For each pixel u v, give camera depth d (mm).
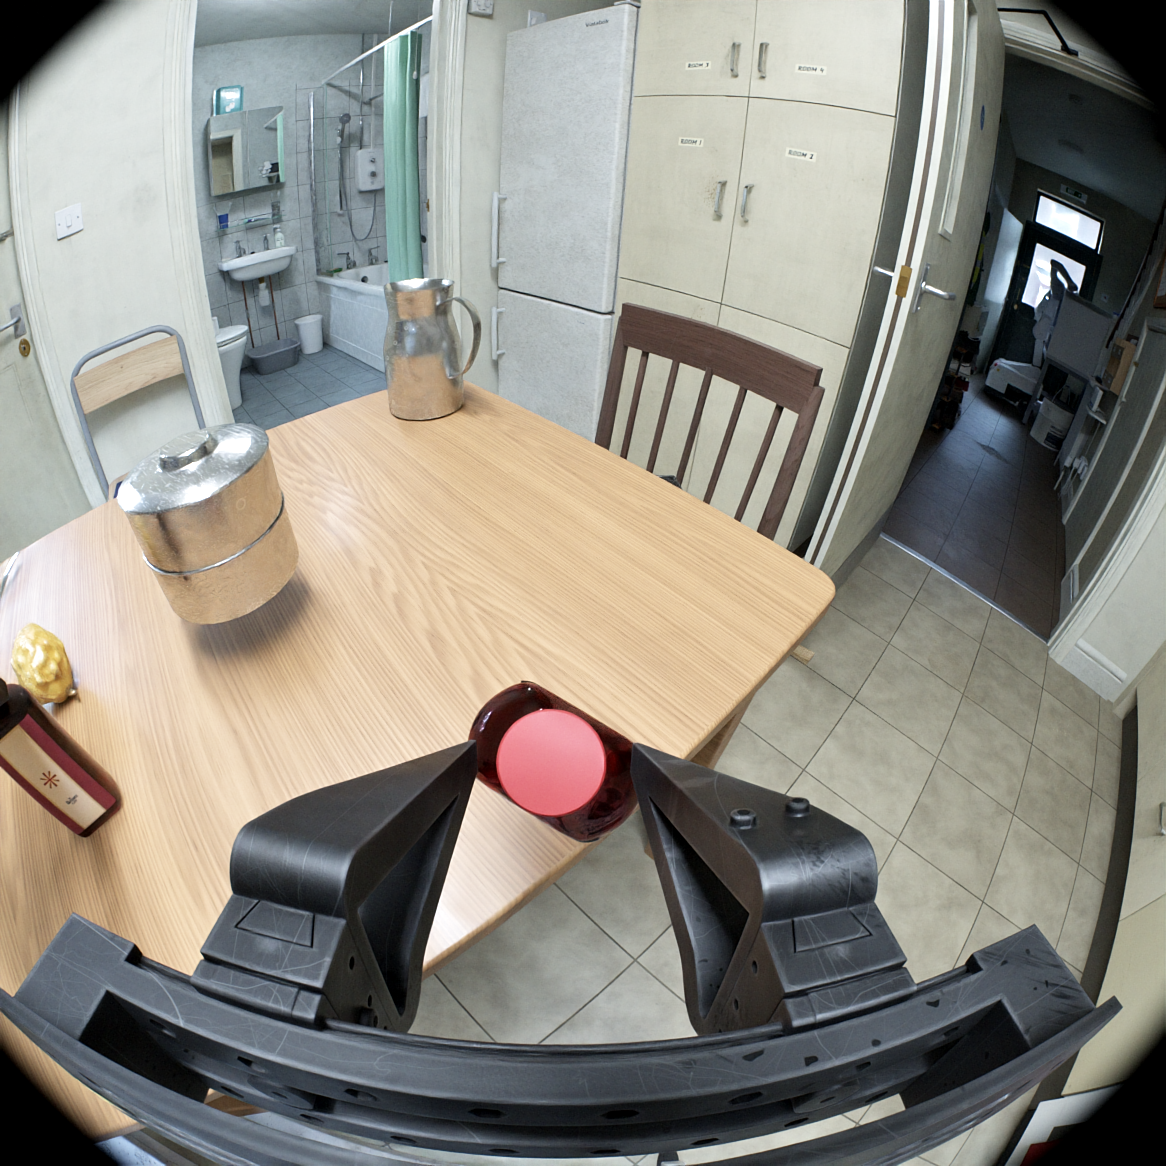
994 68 605
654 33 966
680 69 1000
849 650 1448
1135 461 1297
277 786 307
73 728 301
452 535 526
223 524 302
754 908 63
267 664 385
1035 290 3943
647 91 1107
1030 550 1971
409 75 1671
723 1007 67
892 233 1000
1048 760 1113
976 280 2513
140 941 199
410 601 452
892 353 824
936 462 2564
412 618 437
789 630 451
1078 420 2448
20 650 274
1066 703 1273
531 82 1282
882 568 1763
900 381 943
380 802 83
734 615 462
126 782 281
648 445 1802
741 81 921
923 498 2211
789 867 63
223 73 1724
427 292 613
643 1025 718
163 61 618
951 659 1428
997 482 2498
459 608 450
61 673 307
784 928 59
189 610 325
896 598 1640
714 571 507
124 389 1087
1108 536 1395
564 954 823
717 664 418
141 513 266
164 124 757
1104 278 3151
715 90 982
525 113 1376
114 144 693
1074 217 3137
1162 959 350
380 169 2892
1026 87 1589
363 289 2653
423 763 110
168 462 288
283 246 2800
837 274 1063
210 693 355
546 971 795
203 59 1554
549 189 1494
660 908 901
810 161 944
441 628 431
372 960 64
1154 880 538
